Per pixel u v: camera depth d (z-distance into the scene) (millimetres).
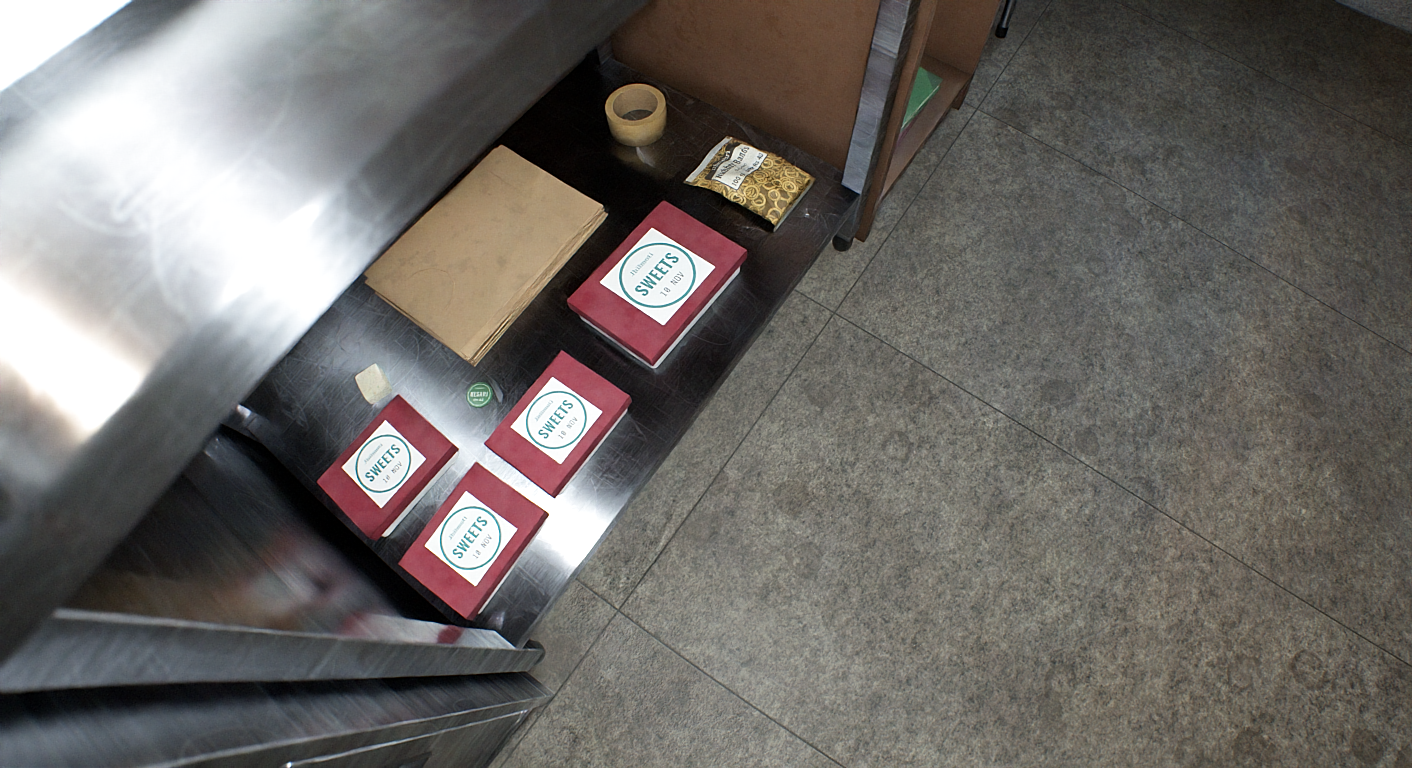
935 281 1184
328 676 422
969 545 1000
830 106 989
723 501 1036
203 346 200
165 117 234
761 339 1144
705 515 1028
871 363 1123
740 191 1012
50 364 190
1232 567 968
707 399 922
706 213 1031
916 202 1253
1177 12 1497
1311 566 962
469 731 655
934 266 1196
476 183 1021
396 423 852
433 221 995
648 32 1089
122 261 206
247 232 209
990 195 1259
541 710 915
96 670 243
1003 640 941
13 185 223
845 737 895
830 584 982
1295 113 1361
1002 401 1092
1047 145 1311
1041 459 1050
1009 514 1017
